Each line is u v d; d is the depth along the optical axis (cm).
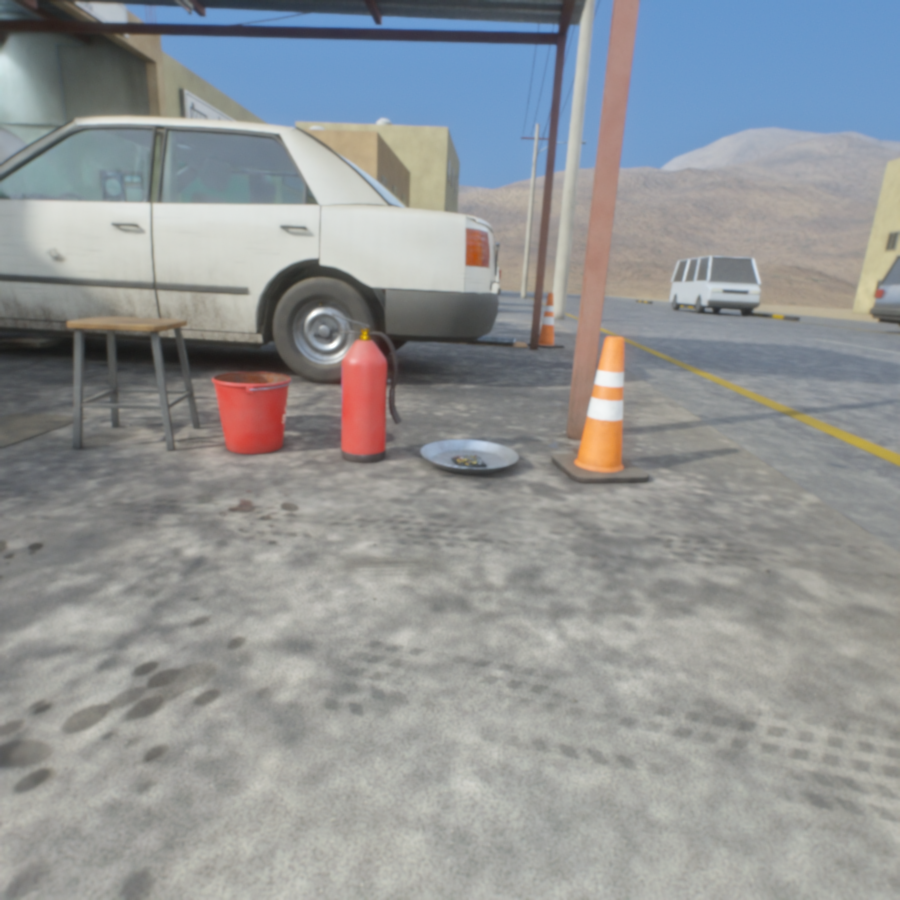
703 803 71.7
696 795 72.7
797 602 120.9
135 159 1060.6
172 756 74.4
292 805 68.4
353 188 315.2
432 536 142.6
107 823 65.1
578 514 161.7
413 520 151.6
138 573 118.1
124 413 245.5
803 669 98.7
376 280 316.4
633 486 188.1
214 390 302.3
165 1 526.8
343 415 195.1
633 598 118.9
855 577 133.4
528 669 94.9
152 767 72.6
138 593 110.9
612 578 126.6
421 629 104.4
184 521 143.8
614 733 82.2
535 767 75.8
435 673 92.8
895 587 129.7
